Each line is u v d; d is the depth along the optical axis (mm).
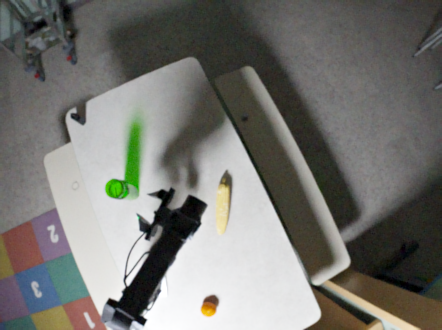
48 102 1656
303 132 1621
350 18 1857
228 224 856
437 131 1646
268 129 1212
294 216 1126
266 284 811
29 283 1372
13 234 1440
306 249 1093
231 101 1241
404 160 1589
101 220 852
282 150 1191
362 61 1759
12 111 1643
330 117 1647
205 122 932
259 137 1203
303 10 1855
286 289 807
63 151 1180
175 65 983
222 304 796
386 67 1756
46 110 1643
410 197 1530
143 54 1737
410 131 1639
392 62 1771
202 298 800
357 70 1738
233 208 867
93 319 1340
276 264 827
